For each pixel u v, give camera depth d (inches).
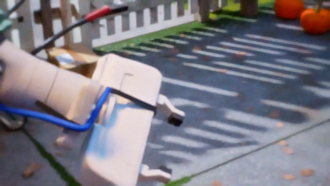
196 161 117.40
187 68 151.46
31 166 116.62
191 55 157.82
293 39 165.46
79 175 31.17
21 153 120.61
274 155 118.73
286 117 130.80
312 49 159.85
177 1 170.03
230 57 156.46
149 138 124.56
